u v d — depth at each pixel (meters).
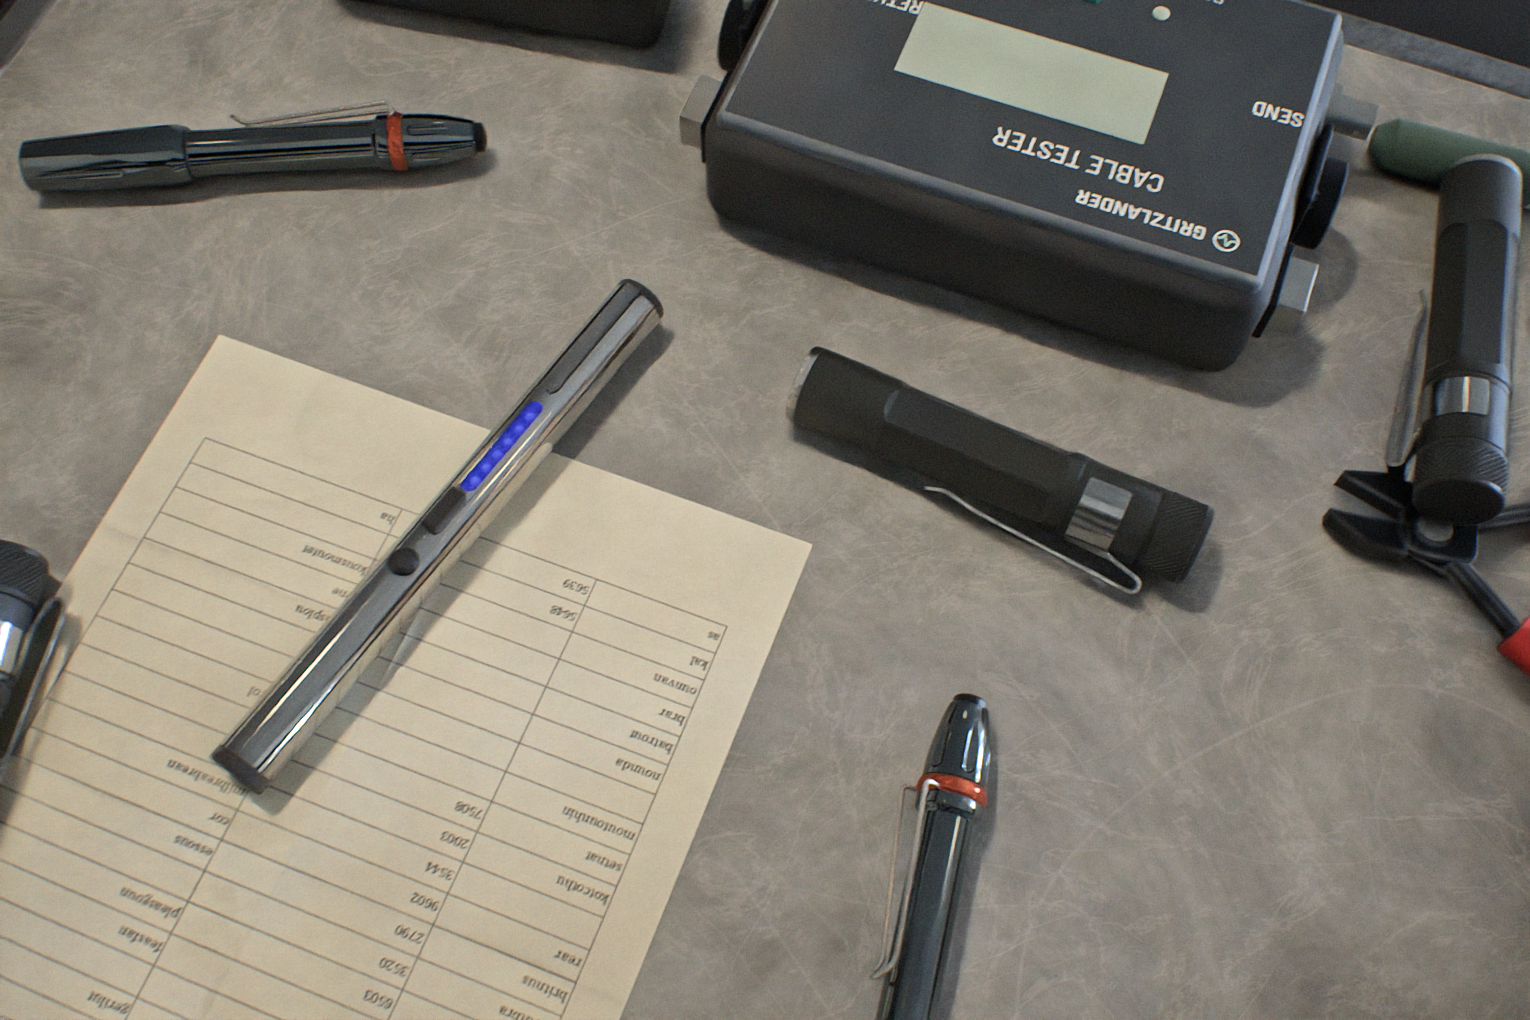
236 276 0.421
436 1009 0.341
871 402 0.385
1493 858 0.358
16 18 0.458
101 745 0.365
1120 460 0.401
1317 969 0.347
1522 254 0.429
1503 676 0.377
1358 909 0.353
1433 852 0.359
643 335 0.405
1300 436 0.404
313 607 0.381
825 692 0.373
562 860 0.355
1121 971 0.346
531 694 0.372
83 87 0.448
